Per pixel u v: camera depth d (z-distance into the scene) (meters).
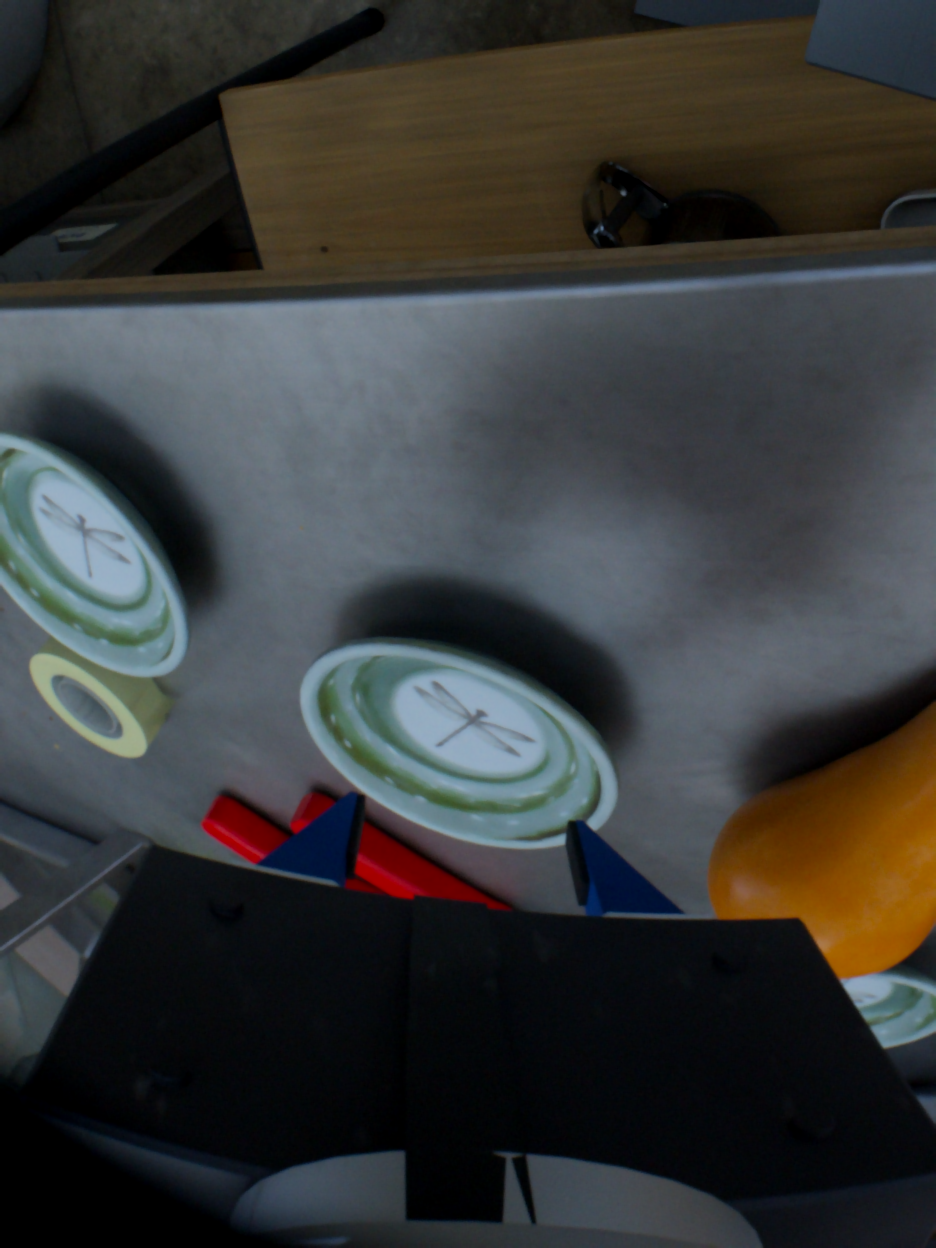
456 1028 0.102
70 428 0.268
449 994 0.112
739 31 0.678
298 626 0.281
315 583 0.272
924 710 0.243
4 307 0.258
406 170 0.750
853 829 0.225
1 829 0.377
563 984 0.130
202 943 0.114
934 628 0.245
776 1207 0.078
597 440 0.237
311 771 0.314
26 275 0.985
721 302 0.219
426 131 0.736
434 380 0.238
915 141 0.688
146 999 0.094
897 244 0.223
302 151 0.757
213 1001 0.100
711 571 0.247
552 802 0.276
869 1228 0.079
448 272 0.242
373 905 0.143
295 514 0.262
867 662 0.252
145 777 0.347
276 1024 0.100
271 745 0.312
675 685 0.265
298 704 0.298
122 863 0.358
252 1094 0.082
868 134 0.691
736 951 0.145
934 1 0.330
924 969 0.319
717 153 0.711
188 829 0.359
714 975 0.138
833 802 0.234
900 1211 0.080
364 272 0.249
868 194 0.706
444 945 0.130
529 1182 0.067
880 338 0.217
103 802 0.370
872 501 0.233
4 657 0.335
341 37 0.964
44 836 0.386
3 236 0.514
